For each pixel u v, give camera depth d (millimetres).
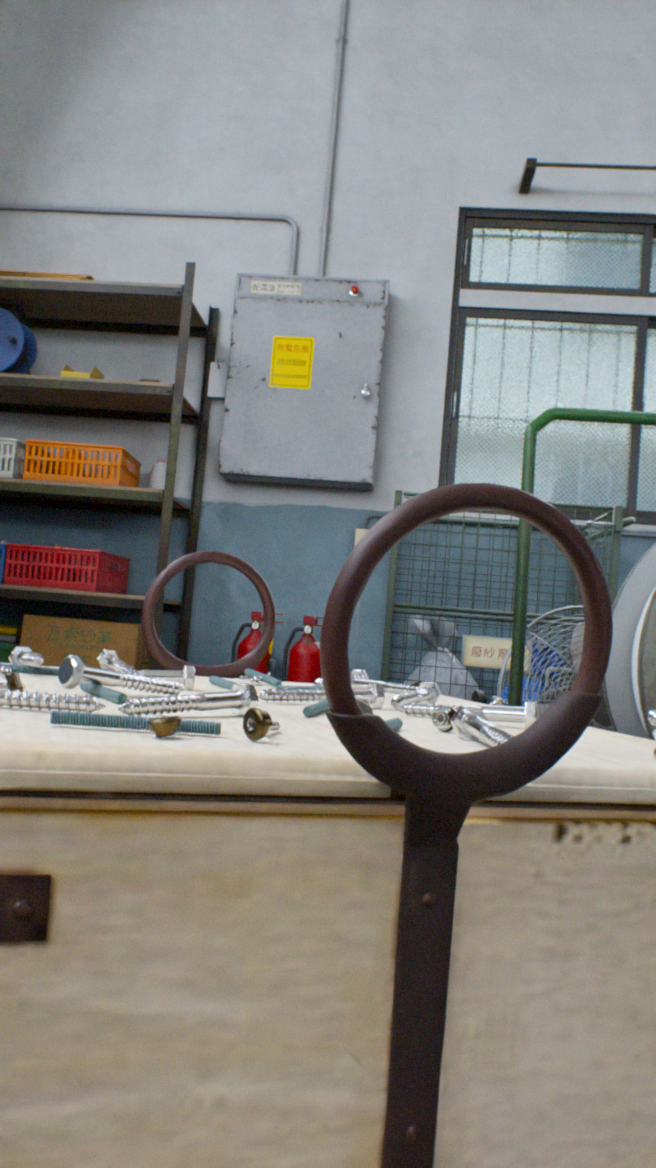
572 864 384
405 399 3539
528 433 1740
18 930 311
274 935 341
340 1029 348
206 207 3677
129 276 3685
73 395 3410
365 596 3494
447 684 3003
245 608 3534
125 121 3739
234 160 3682
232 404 3444
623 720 1170
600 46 3577
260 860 341
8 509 3656
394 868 358
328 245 3617
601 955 387
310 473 3395
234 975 336
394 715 558
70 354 3682
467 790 345
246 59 3711
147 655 3348
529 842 378
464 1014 365
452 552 3476
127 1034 323
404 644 3466
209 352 3612
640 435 3473
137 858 326
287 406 3424
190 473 3597
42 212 3742
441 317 3552
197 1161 329
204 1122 330
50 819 318
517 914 375
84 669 509
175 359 3639
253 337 3457
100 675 516
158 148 3716
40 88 3786
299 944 344
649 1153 391
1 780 305
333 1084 346
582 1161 380
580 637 2141
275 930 341
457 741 445
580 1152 380
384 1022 354
